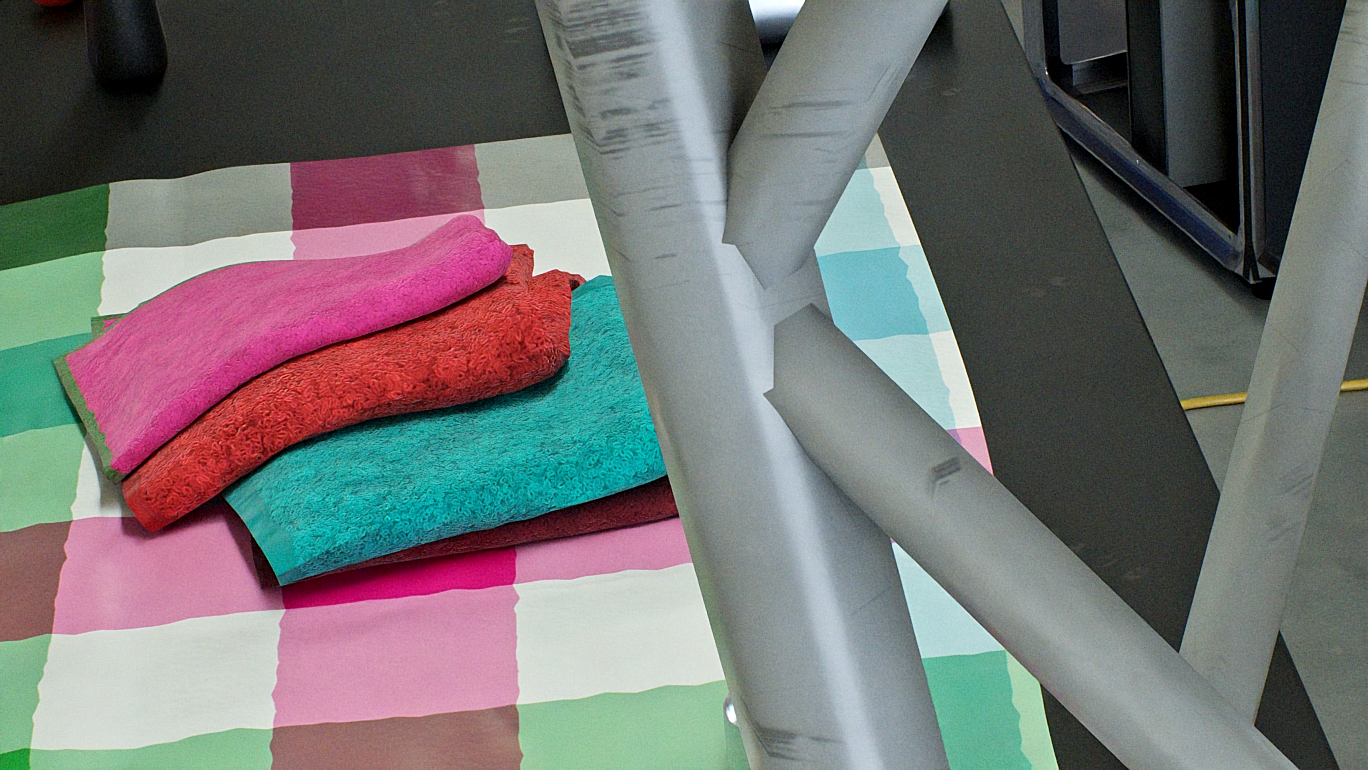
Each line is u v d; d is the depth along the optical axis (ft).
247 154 4.302
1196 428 9.690
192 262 4.031
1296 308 0.860
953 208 3.978
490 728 3.113
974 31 4.433
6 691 3.215
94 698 3.202
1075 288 3.774
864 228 3.946
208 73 4.549
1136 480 3.399
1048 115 4.183
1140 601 3.204
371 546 3.310
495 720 3.123
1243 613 0.840
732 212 0.694
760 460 0.714
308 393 3.440
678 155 0.694
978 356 3.656
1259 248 10.192
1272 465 0.848
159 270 4.016
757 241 0.696
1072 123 11.271
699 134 0.691
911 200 4.007
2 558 3.445
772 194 0.687
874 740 0.732
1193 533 3.301
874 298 3.790
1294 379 0.853
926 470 0.695
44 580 3.395
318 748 3.102
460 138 4.282
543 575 3.336
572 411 3.438
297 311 3.522
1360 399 9.748
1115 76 11.607
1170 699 0.678
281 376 3.477
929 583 3.245
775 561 0.721
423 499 3.319
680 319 0.706
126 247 4.068
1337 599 8.842
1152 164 10.789
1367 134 0.869
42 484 3.579
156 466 3.471
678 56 0.687
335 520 3.315
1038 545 0.692
